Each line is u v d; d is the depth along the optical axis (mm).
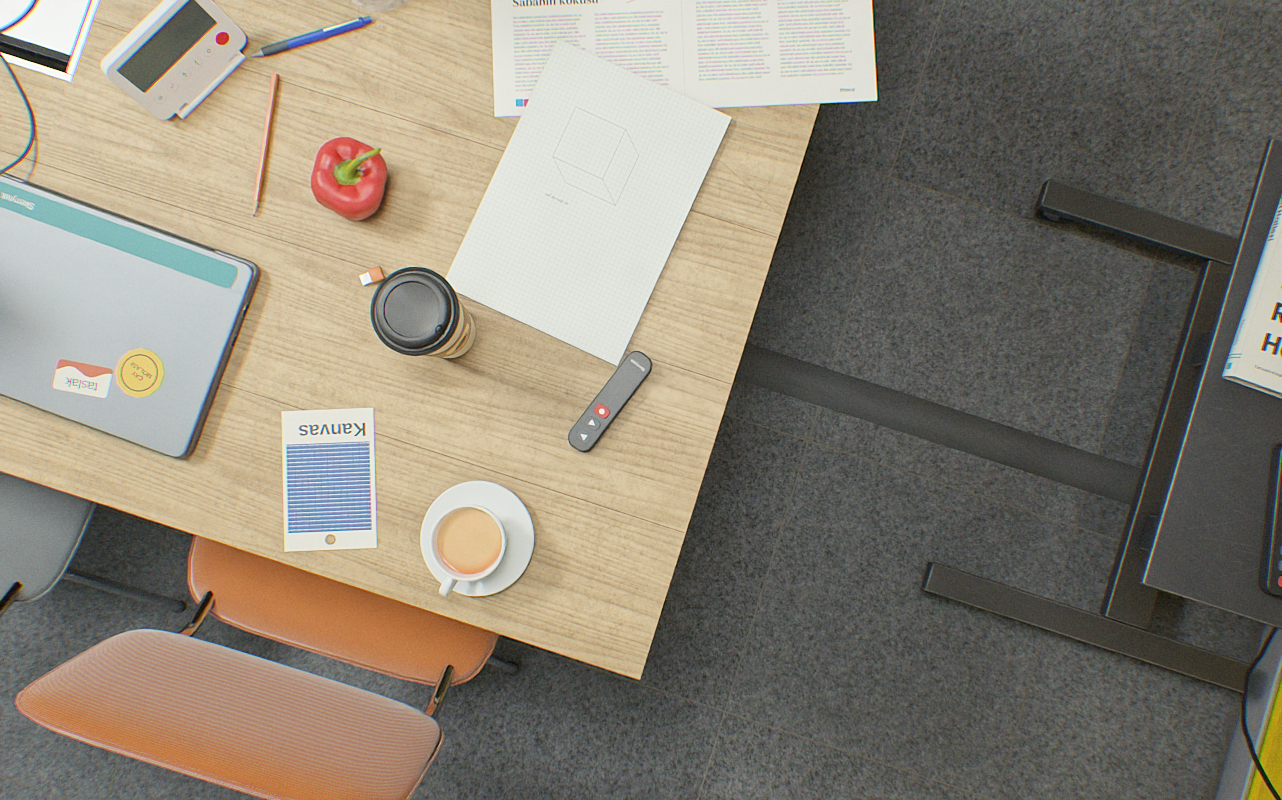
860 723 1828
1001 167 1878
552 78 1128
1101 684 1830
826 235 1873
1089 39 1889
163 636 1248
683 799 1823
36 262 1104
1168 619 1835
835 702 1830
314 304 1124
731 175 1129
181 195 1131
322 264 1126
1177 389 1746
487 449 1115
